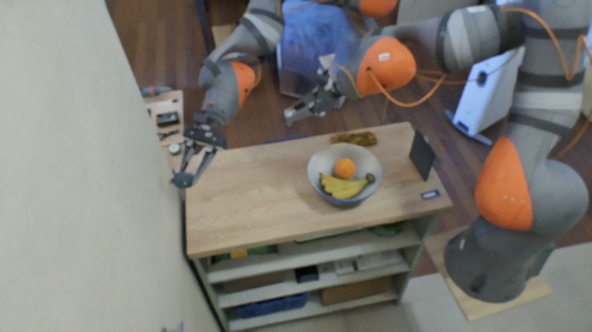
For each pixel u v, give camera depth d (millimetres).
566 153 2738
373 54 1023
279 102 3128
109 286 694
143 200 987
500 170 927
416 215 1408
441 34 949
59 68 638
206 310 1629
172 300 1109
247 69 1300
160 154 1258
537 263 1172
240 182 1491
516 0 955
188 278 1376
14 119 490
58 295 524
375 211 1398
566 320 2041
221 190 1470
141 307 842
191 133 1253
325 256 1591
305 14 2583
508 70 2426
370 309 2098
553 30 825
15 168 475
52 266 521
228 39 1262
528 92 902
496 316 2061
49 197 542
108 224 736
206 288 1560
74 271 578
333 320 2067
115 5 4114
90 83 761
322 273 1803
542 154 897
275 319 1979
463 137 2852
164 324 993
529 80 894
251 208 1417
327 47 2693
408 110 3039
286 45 2821
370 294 2020
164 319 1000
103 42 879
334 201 1324
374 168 1430
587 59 2854
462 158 2731
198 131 1252
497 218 943
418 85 3219
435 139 2846
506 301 1169
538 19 789
